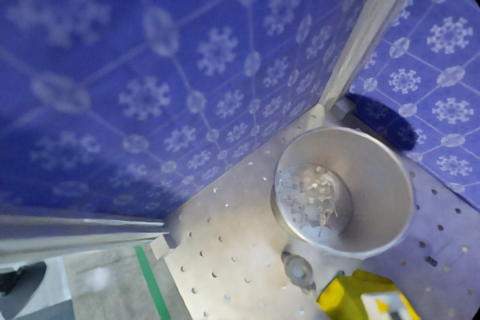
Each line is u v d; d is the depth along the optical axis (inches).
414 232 14.96
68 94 5.47
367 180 13.29
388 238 9.51
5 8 3.69
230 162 17.78
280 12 7.93
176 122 9.18
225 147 14.67
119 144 8.03
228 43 7.52
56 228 8.01
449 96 11.95
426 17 10.66
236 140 14.92
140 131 8.20
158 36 5.76
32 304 46.76
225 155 15.83
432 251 14.38
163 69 6.68
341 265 14.85
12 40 4.08
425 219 15.17
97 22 4.69
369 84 15.82
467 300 13.07
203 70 7.79
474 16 9.07
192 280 15.95
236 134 14.13
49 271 49.09
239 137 14.84
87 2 4.33
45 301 46.59
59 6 4.13
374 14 11.57
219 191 18.39
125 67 5.86
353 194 15.52
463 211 15.01
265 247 16.08
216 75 8.44
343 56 14.54
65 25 4.40
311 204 16.33
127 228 12.29
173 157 11.32
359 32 12.57
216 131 12.07
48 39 4.40
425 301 13.42
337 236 15.01
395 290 13.46
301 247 15.69
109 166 8.64
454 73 11.11
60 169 7.19
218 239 16.84
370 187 13.13
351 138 11.89
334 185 16.61
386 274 14.26
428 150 15.11
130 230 12.44
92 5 4.42
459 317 12.81
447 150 13.96
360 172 13.71
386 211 11.23
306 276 10.45
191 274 16.13
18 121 5.25
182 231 17.52
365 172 13.19
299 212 16.23
